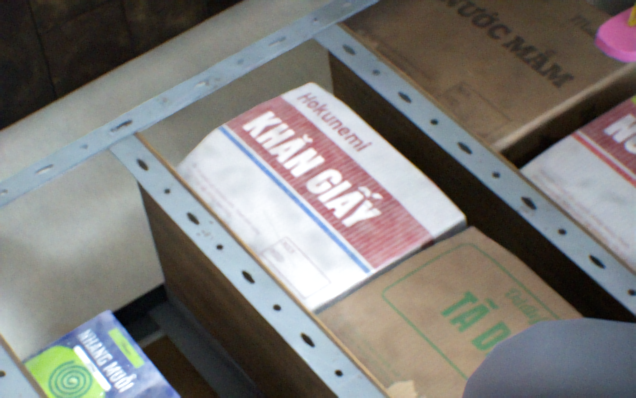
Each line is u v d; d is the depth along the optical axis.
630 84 2.136
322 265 1.940
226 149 2.098
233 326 2.164
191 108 2.681
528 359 0.075
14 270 2.492
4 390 1.852
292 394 2.084
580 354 0.075
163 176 2.050
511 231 2.058
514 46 2.163
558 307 1.845
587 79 2.100
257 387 2.215
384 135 2.254
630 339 0.075
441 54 2.175
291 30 2.201
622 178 1.975
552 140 2.104
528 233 2.019
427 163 2.177
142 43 2.774
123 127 2.122
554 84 2.102
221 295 2.136
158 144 2.634
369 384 1.785
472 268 1.903
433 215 1.972
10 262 2.504
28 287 2.464
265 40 2.194
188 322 2.360
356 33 2.240
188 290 2.273
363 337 1.857
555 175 1.997
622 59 1.765
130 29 2.740
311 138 2.086
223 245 1.956
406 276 1.910
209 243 1.961
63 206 2.570
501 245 2.105
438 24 2.220
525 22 2.194
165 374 2.310
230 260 1.938
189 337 2.342
